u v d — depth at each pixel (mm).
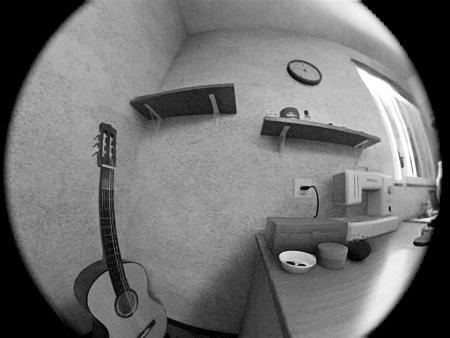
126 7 234
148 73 621
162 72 750
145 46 507
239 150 578
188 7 611
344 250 169
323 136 476
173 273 508
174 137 647
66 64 160
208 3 583
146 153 659
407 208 315
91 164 387
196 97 514
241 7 612
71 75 202
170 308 462
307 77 585
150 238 561
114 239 294
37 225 135
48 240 163
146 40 491
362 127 491
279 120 443
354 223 282
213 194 557
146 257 543
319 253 202
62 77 170
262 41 738
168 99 525
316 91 579
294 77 606
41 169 171
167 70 800
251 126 592
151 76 656
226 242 508
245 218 517
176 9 585
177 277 501
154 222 574
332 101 551
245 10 639
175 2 524
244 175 553
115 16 222
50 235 177
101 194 287
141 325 219
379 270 95
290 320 77
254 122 594
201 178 580
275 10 579
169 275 508
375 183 312
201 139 618
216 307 440
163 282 503
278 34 748
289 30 754
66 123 248
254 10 625
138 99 516
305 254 228
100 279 193
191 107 588
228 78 680
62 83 180
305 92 587
